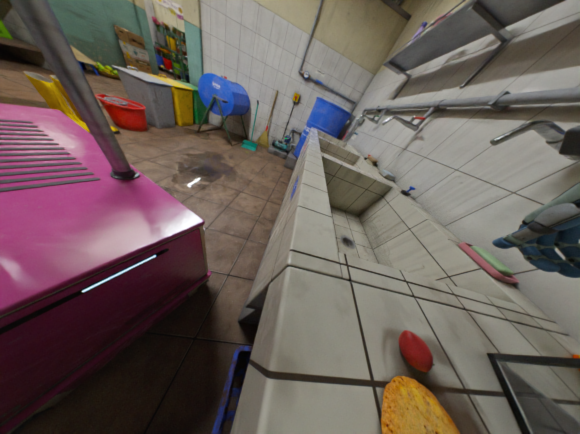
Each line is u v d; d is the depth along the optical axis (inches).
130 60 109.74
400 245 20.67
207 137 83.40
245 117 99.40
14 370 8.81
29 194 10.08
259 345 4.73
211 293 27.93
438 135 25.95
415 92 37.71
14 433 12.93
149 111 63.99
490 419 4.22
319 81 80.42
